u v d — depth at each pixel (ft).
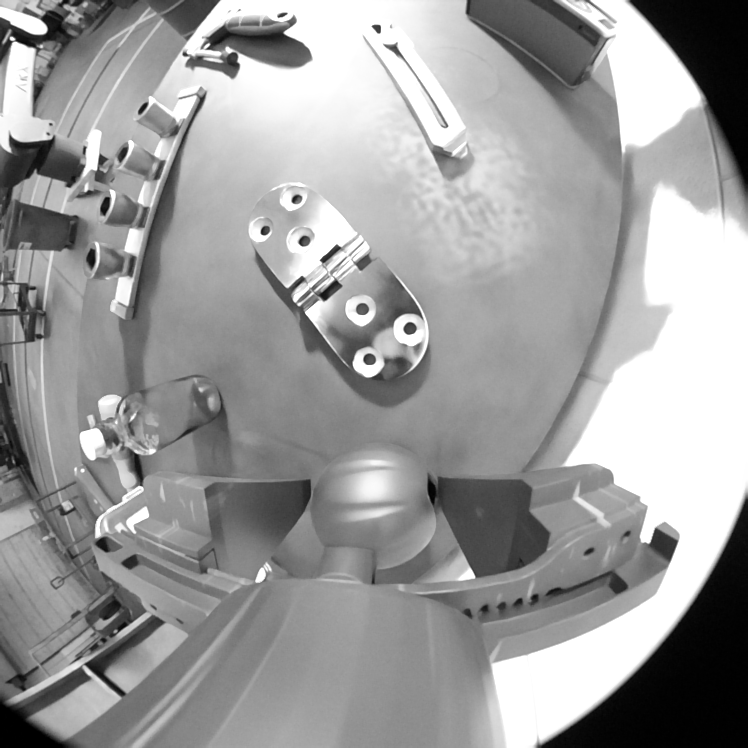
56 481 10.587
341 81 0.433
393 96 0.402
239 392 0.599
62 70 9.379
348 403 0.512
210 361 0.619
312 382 0.534
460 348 0.428
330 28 0.409
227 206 0.563
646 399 0.289
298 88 0.469
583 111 0.234
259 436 0.593
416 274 0.444
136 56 5.187
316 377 0.530
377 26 0.353
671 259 0.243
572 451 0.502
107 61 6.050
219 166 0.562
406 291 0.431
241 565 0.226
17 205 4.139
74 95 7.241
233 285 0.576
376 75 0.403
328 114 0.457
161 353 0.681
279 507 0.314
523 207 0.351
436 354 0.445
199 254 0.602
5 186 0.508
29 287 7.928
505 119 0.326
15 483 18.508
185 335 0.641
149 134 0.650
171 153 0.592
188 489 0.214
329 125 0.460
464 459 0.438
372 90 0.414
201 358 0.629
